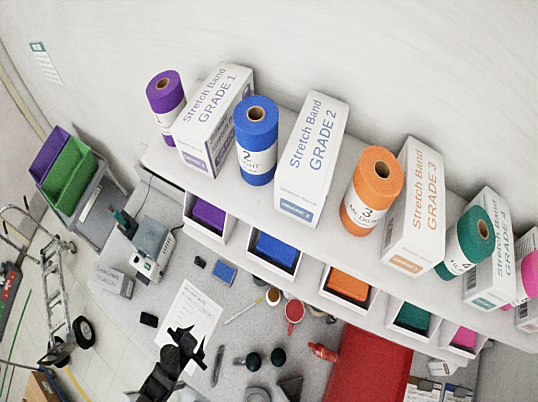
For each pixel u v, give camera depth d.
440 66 0.259
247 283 0.977
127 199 1.524
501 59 0.188
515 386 0.470
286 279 0.604
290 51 0.373
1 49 0.987
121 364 1.528
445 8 0.201
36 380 1.036
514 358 0.540
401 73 0.304
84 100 0.926
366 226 0.325
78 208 1.095
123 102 0.759
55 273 1.799
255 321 0.912
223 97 0.368
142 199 1.143
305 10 0.308
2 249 1.479
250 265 0.623
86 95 0.872
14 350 1.344
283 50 0.378
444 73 0.262
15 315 1.518
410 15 0.237
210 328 0.895
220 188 0.391
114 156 1.316
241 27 0.375
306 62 0.375
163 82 0.365
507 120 0.232
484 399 0.623
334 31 0.312
